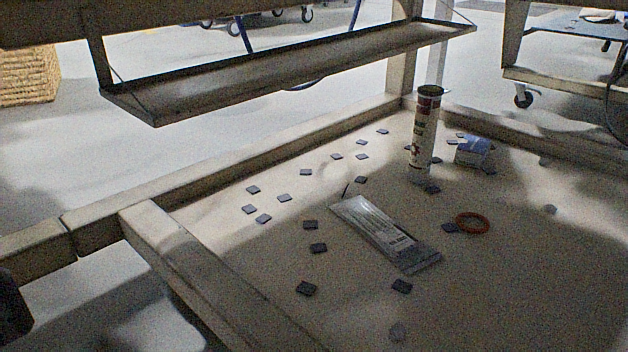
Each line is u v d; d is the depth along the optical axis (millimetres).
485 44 2884
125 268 992
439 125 1359
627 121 1741
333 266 795
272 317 638
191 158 1464
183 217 929
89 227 847
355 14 1370
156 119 634
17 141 1582
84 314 875
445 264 799
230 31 3029
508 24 1705
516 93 2034
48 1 661
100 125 1709
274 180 1064
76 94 2026
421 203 975
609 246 844
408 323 680
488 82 2178
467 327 673
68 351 799
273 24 3482
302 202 979
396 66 1441
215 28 3346
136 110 665
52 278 965
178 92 774
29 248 780
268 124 1716
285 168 1117
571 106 1886
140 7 760
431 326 675
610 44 2660
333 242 855
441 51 1932
